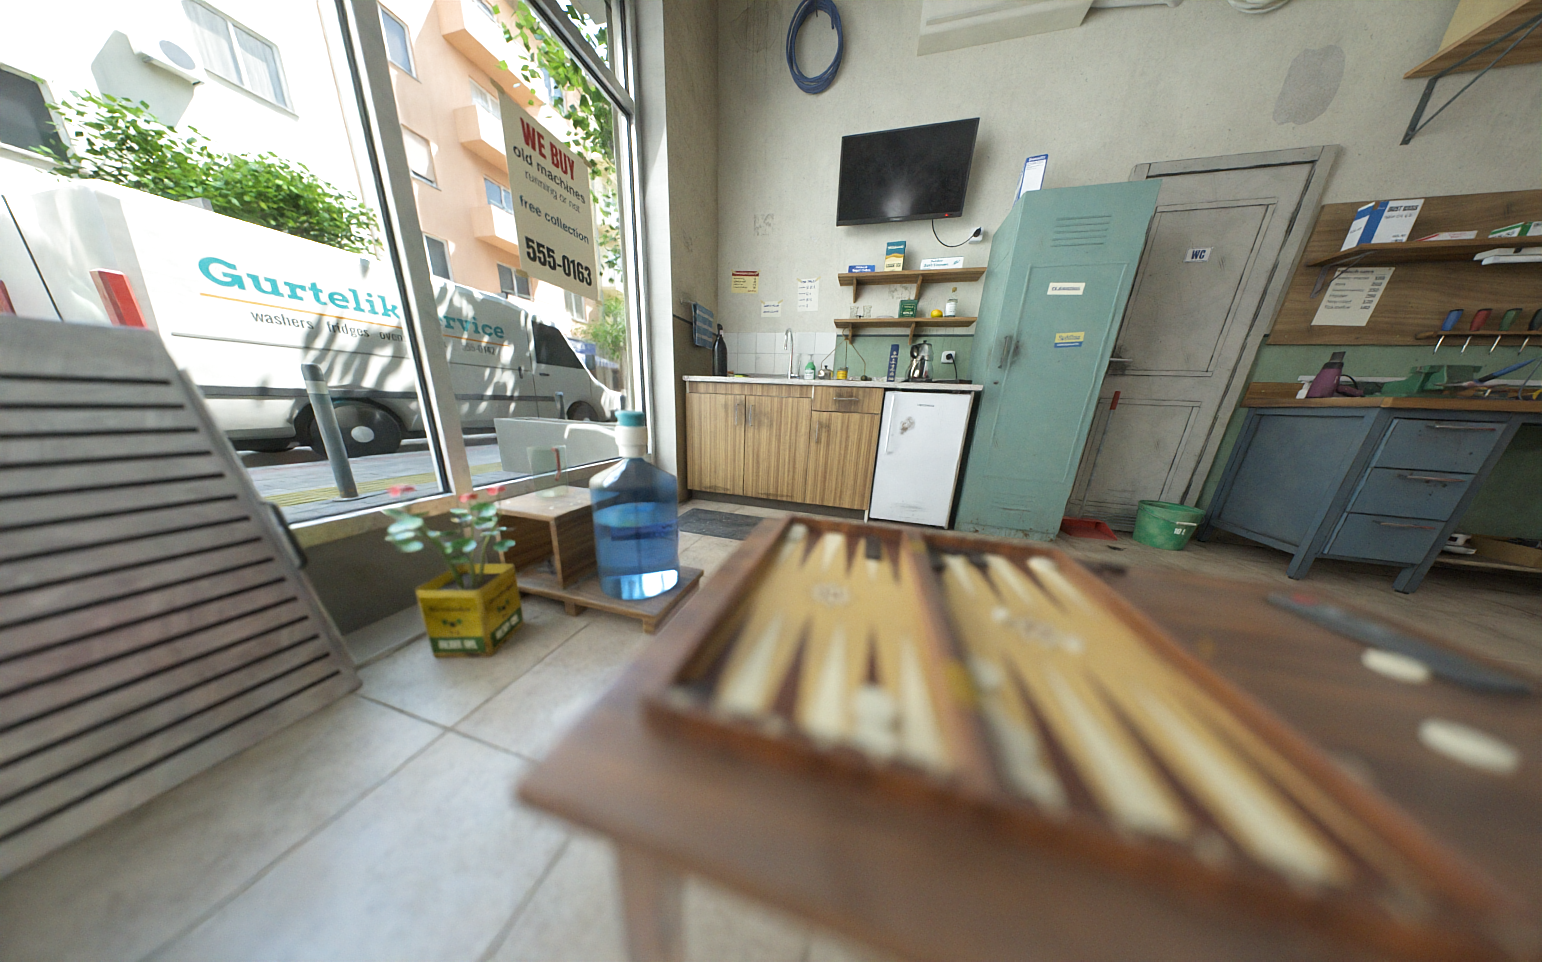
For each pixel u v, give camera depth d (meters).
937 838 0.208
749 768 0.242
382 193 0.984
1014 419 1.905
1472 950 0.155
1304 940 0.174
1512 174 1.564
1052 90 1.879
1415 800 0.242
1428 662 0.372
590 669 0.932
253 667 0.717
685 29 1.891
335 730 0.735
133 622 0.617
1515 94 1.511
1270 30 1.639
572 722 0.270
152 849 0.538
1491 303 1.656
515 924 0.481
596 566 1.274
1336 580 1.706
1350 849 0.207
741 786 0.231
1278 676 0.356
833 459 2.146
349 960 0.444
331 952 0.450
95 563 0.599
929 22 1.825
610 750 0.250
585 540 1.207
